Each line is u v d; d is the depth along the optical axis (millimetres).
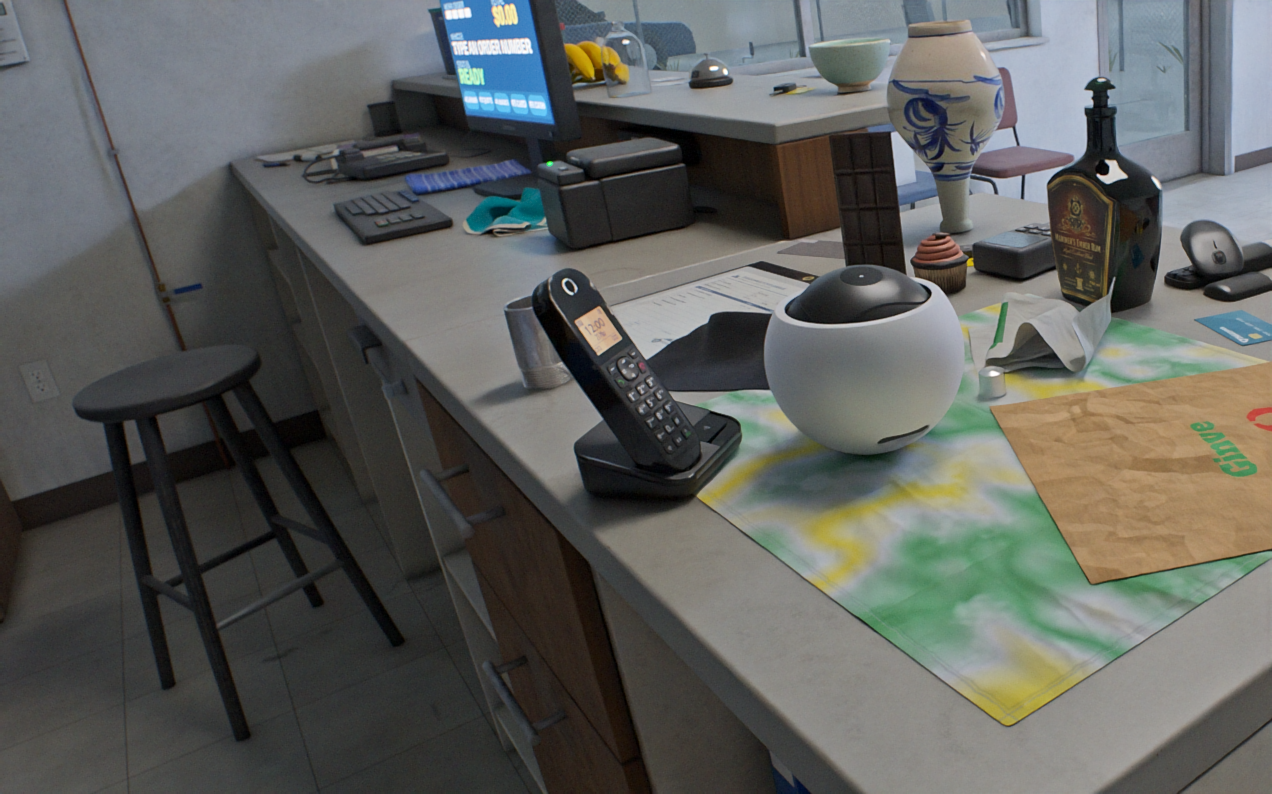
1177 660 536
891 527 683
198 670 2152
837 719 513
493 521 1017
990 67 1307
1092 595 595
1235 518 659
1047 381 895
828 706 522
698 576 645
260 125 2990
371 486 2858
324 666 2144
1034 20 4875
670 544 684
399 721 1962
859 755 488
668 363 998
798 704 525
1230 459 735
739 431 804
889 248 1212
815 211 1452
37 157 2652
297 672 2129
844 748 493
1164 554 627
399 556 2428
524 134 1905
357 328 1414
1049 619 577
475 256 1503
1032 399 861
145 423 1782
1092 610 581
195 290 2987
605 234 1490
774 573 642
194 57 2835
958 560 640
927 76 1275
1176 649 545
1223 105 5853
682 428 756
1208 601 583
